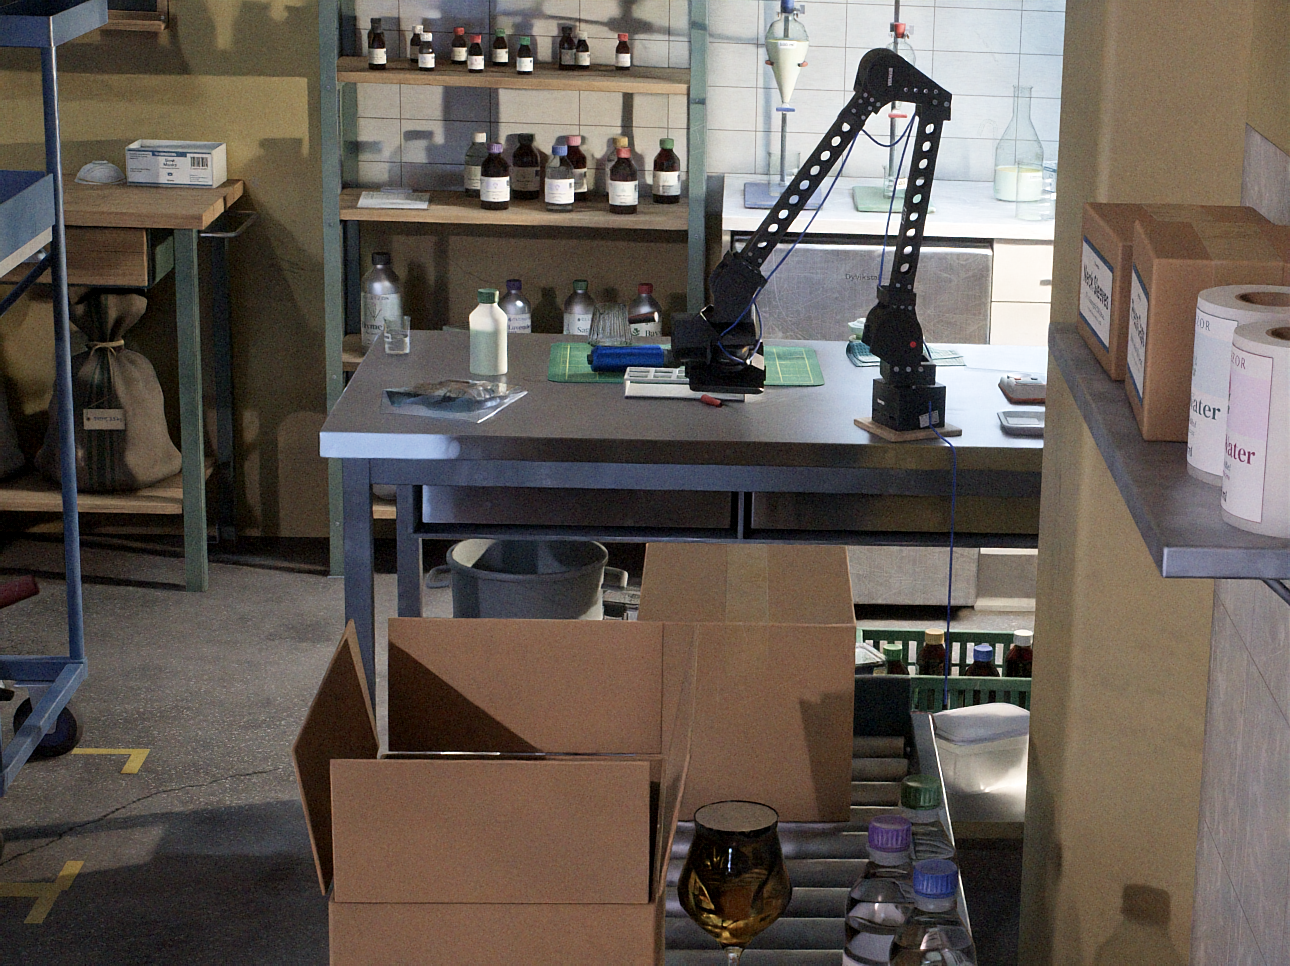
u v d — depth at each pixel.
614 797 1.954
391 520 6.599
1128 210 2.058
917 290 5.965
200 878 4.640
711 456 4.224
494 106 6.362
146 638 5.818
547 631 2.248
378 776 1.932
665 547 3.178
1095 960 2.464
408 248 6.430
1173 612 2.383
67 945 4.367
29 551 6.371
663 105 6.399
